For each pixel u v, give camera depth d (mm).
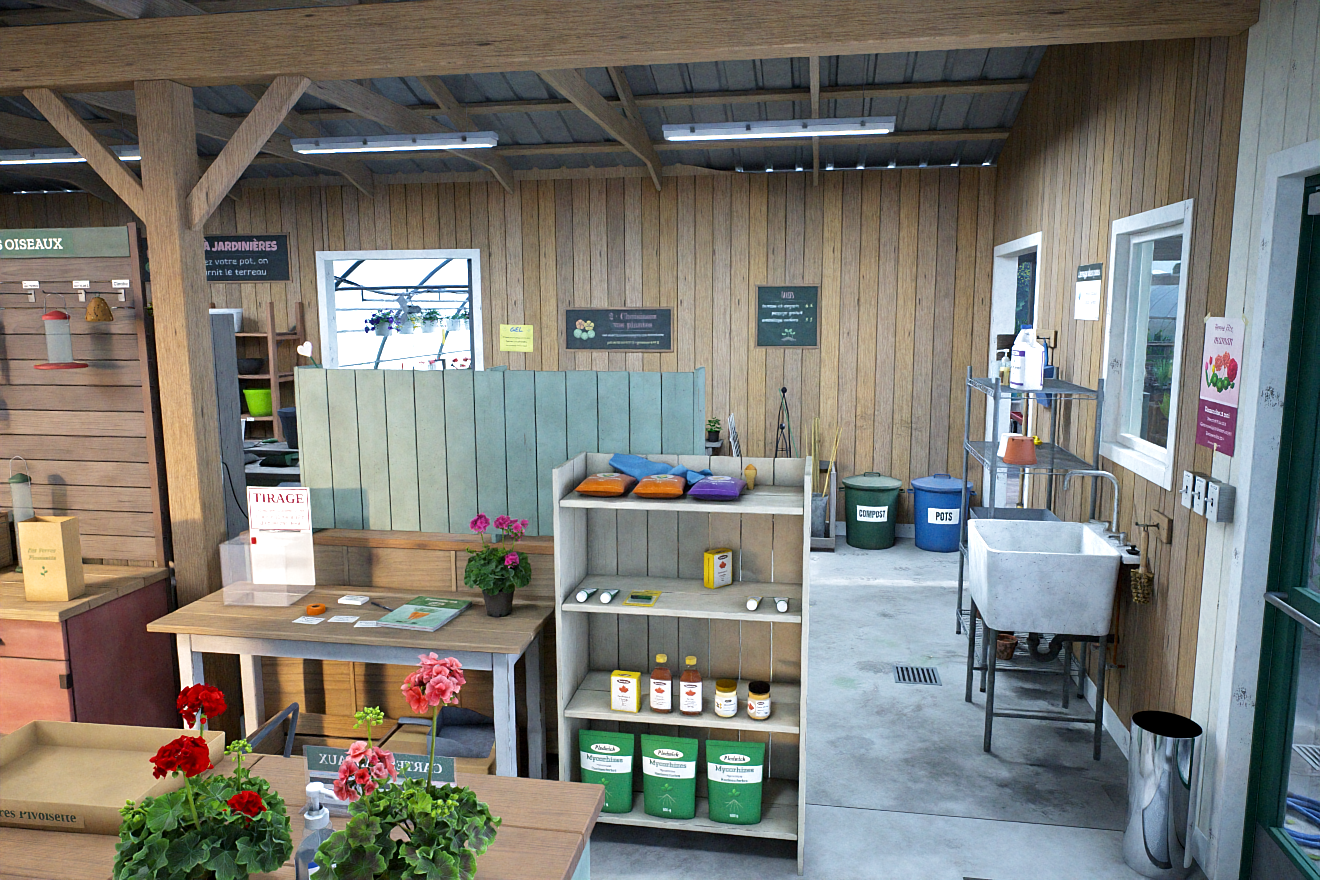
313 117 6445
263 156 7159
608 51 2997
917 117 6151
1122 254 3914
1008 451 4202
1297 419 2594
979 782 3472
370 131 6706
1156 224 3440
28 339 3531
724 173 6990
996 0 2781
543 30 3023
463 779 1720
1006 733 3868
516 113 6340
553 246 7282
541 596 3313
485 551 3043
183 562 3546
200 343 3475
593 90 4913
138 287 3413
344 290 10862
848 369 7031
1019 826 3178
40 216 8014
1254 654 2725
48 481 3608
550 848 1500
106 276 3436
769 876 2906
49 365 3302
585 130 6543
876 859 2993
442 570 3495
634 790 3162
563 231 7251
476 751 3065
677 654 3239
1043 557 3531
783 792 3144
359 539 3531
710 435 7092
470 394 3372
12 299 3518
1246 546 2686
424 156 6991
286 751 2837
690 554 3178
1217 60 2952
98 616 3239
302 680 3668
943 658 4692
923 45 2899
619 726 3464
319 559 3577
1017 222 5910
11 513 3659
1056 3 2755
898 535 7142
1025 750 3720
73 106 6525
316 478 3527
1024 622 3595
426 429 3421
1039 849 3044
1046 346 4939
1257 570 2690
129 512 3567
